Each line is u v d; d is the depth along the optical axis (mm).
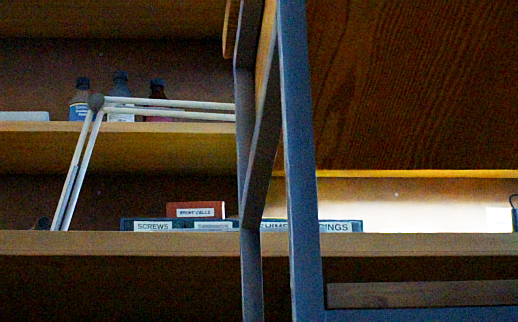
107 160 2618
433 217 2715
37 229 1967
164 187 2682
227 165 2660
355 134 1559
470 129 1558
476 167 1657
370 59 1398
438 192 2739
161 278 2040
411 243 2005
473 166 1654
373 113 1512
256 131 1369
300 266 1058
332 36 1352
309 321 1040
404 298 1054
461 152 1615
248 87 1661
